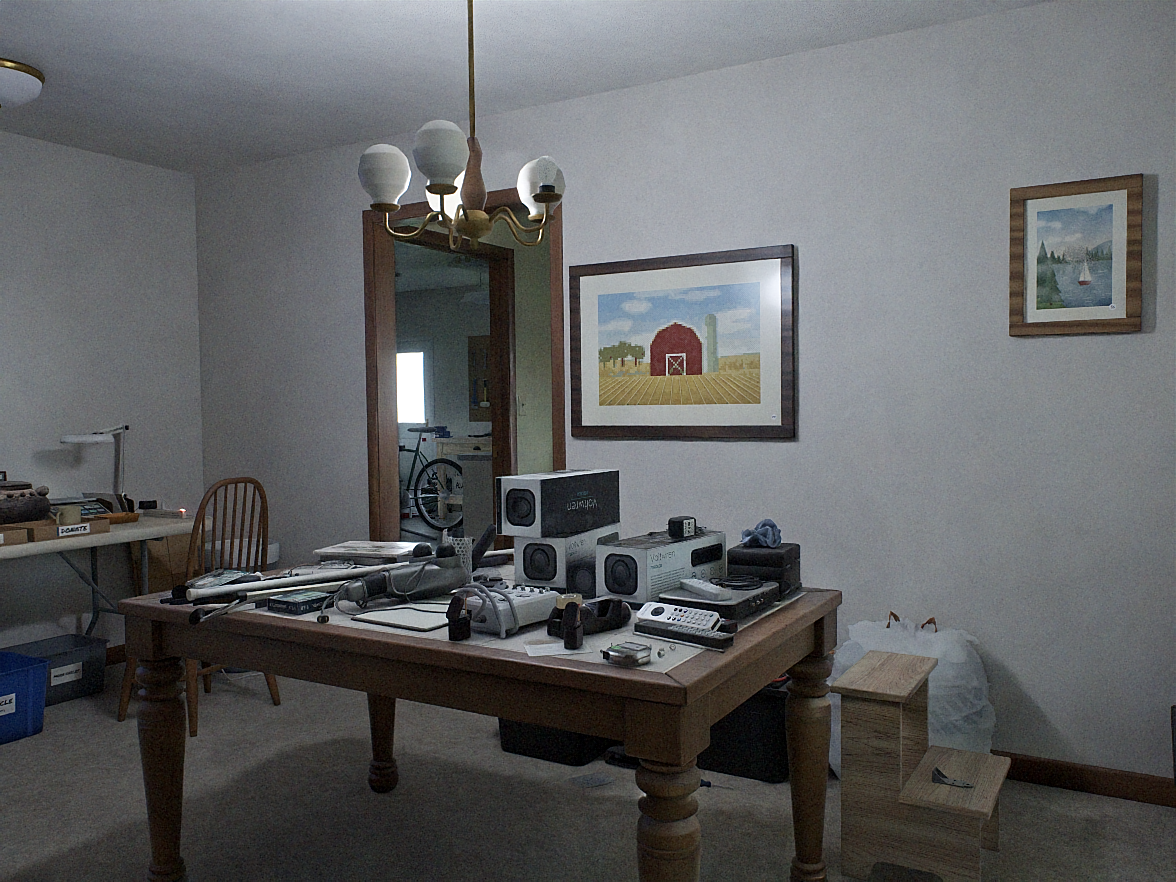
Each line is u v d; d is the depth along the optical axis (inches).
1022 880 95.98
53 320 171.74
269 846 105.60
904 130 125.22
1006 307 119.87
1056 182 116.46
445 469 415.14
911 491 126.65
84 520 152.77
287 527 186.93
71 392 174.71
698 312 140.14
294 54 130.14
